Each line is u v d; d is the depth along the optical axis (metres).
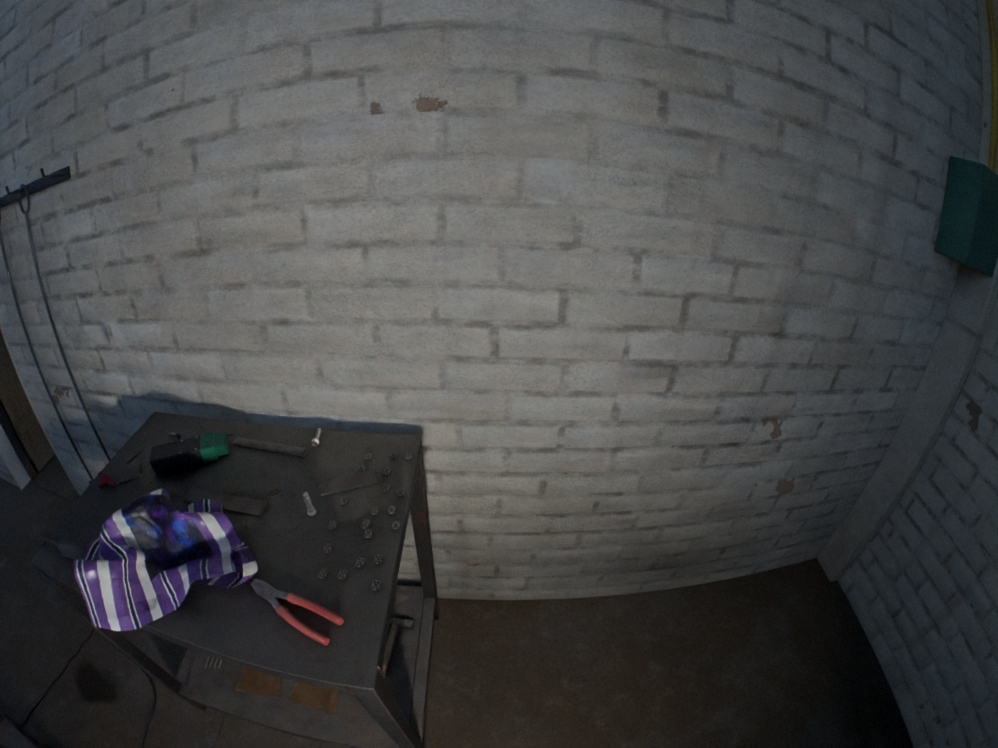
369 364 0.928
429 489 1.106
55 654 0.748
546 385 0.947
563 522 1.168
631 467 1.067
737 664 1.050
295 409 0.992
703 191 0.736
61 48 0.506
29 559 1.056
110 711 0.677
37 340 0.910
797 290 0.823
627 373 0.931
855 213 0.726
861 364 0.919
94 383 0.982
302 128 0.692
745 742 0.775
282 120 0.684
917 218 0.700
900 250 0.747
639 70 0.633
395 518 0.730
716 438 1.024
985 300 0.646
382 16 0.596
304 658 0.465
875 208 0.708
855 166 0.668
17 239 0.742
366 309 0.867
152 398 1.003
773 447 1.048
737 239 0.776
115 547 0.490
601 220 0.775
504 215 0.774
